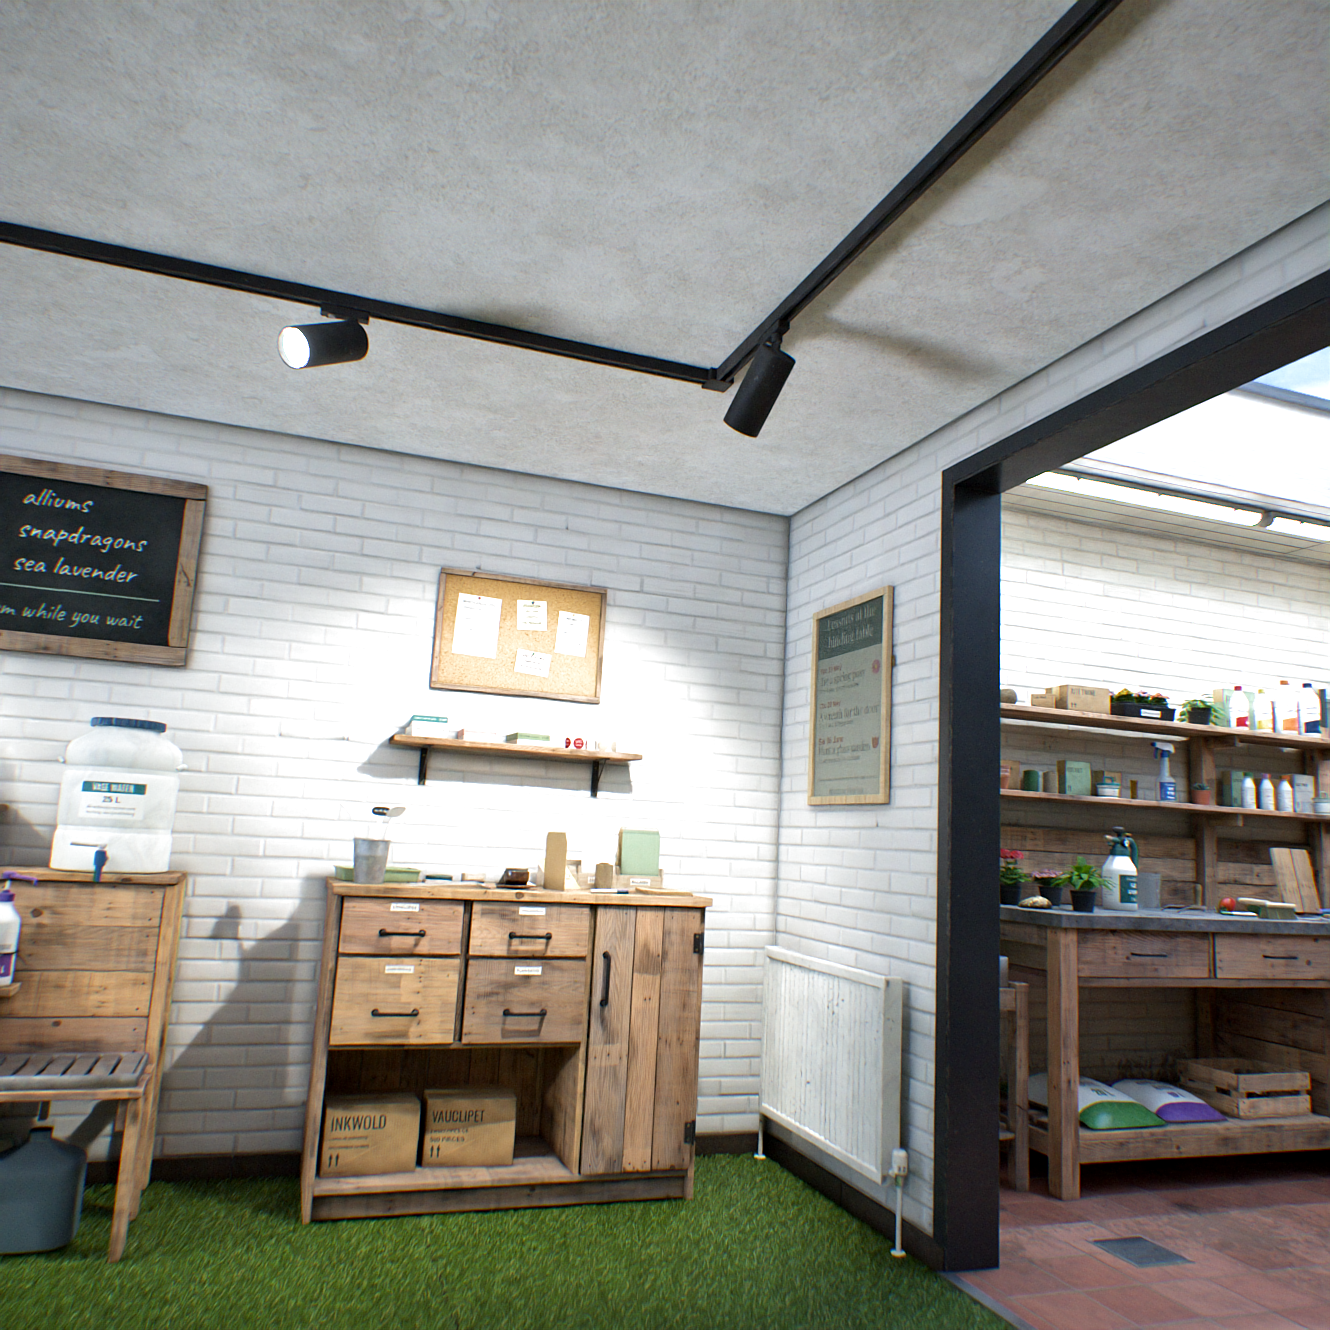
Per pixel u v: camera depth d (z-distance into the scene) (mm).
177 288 2641
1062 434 2721
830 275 2381
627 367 2879
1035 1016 4277
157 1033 2927
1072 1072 3503
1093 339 2646
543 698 3771
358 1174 3032
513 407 3270
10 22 1773
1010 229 2205
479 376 3060
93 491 3355
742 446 3490
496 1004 3117
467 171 2108
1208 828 4596
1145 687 4697
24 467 3287
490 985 3118
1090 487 4134
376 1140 3060
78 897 2910
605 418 3318
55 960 2872
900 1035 3044
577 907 3236
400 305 2662
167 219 2336
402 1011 3027
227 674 3432
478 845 3625
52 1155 2677
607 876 3455
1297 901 4294
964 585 3098
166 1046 3233
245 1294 2452
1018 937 3761
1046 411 2787
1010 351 2736
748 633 4075
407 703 3610
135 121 2010
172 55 1830
